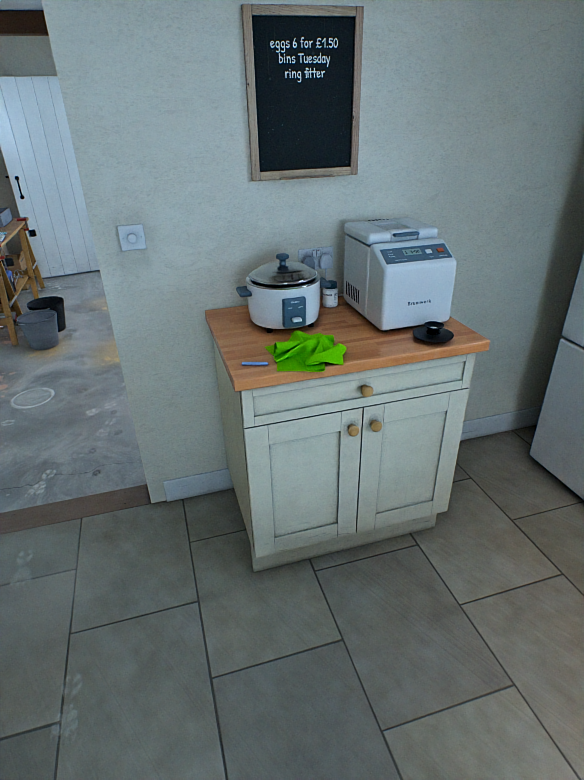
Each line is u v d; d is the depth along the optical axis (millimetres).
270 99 1627
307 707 1486
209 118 1614
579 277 1995
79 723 1464
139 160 1615
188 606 1807
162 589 1875
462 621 1722
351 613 1762
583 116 1976
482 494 2284
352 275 1780
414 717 1454
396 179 1886
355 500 1803
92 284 5358
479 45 1738
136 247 1733
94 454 2640
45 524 2191
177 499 2305
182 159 1649
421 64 1715
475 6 1674
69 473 2504
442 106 1803
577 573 1882
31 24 3769
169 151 1627
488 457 2522
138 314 1856
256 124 1643
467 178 1964
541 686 1519
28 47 4767
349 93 1685
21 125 4895
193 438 2188
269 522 1734
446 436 1776
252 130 1648
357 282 1747
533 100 1887
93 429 2853
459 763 1346
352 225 1734
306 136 1713
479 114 1855
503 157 1964
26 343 3988
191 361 2009
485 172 1973
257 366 1467
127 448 2680
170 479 2254
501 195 2042
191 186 1697
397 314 1620
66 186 5298
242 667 1601
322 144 1740
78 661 1633
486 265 2184
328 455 1673
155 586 1888
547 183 2075
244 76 1585
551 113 1932
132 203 1671
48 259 5532
